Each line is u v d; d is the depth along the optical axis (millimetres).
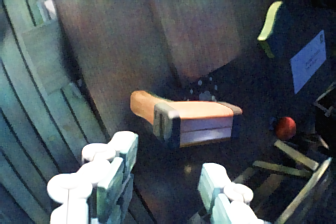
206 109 203
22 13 711
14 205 816
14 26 704
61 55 255
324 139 1387
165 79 321
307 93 630
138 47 285
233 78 410
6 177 782
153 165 340
